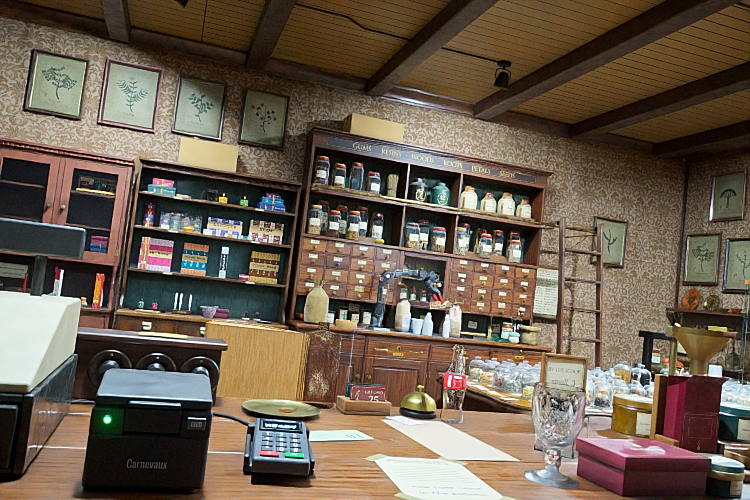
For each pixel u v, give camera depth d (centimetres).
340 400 139.9
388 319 517.3
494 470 105.0
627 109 514.4
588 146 601.3
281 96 508.6
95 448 74.2
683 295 620.8
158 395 77.5
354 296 500.7
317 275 491.8
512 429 142.0
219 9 422.0
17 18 451.9
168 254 471.8
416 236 518.9
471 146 562.7
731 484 104.7
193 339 131.2
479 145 564.9
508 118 570.8
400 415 143.2
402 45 447.0
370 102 534.5
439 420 142.6
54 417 95.2
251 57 471.2
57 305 95.5
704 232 604.6
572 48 418.7
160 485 76.3
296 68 509.9
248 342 397.9
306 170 500.9
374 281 506.1
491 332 534.5
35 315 91.4
